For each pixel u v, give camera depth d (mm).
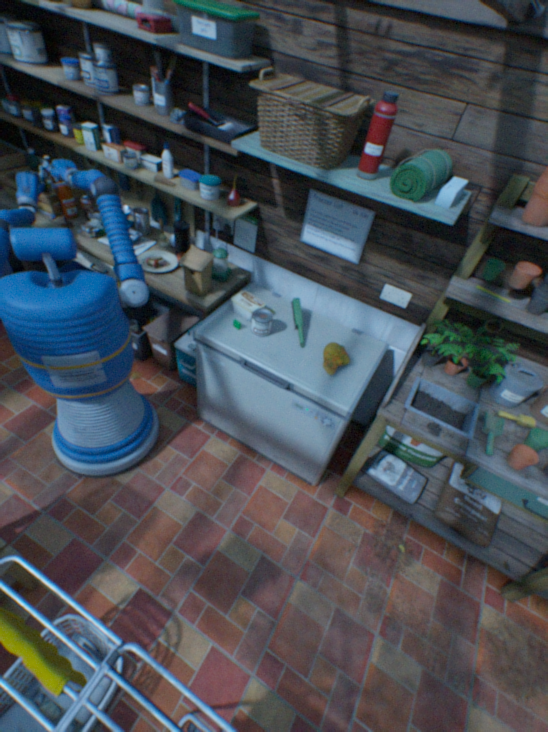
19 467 2253
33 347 1564
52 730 938
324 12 1504
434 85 1463
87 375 1724
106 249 2339
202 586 1955
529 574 2030
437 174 1446
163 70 1959
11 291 1486
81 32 2070
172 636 1808
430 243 1789
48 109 2295
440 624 1994
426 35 1398
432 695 1799
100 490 2216
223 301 2265
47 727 942
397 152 1644
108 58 1914
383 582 2085
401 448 2331
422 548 2238
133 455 2256
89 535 2050
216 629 1845
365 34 1479
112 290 1636
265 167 1976
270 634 1861
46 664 1006
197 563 2022
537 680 1896
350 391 1856
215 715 995
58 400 2013
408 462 2386
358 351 2067
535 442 1635
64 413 2016
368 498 2400
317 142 1534
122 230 1684
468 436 1690
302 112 1451
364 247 1958
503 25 1272
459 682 1846
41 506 2121
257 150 1605
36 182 2200
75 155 2599
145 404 2371
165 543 2067
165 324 2726
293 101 1408
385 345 2131
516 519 2229
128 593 1898
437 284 1886
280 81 1576
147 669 1721
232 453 2484
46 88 2411
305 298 2341
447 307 1867
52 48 2220
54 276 1568
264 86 1482
